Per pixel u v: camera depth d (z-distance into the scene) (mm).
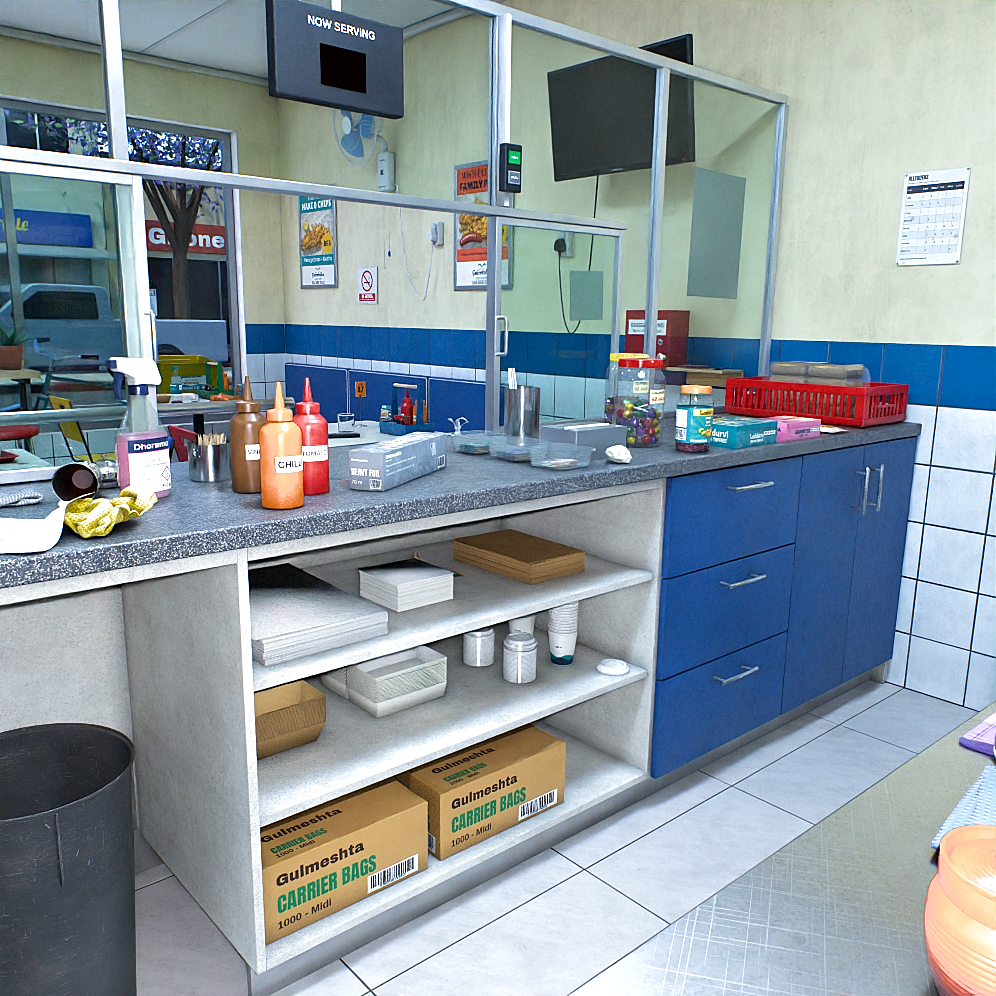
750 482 2381
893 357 3057
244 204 5925
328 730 1919
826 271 3201
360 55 2040
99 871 1470
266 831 1752
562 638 2268
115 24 1722
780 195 3277
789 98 3224
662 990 514
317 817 1803
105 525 1310
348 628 1700
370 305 5422
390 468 1717
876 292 3075
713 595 2354
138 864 2062
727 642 2438
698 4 3456
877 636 3066
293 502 1536
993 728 847
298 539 1522
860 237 3092
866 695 3113
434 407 4967
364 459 1697
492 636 2288
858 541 2853
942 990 501
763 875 622
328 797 1672
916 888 610
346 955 1812
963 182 2816
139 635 1876
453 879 1982
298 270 6020
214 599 1546
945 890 495
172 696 1770
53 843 1396
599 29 3835
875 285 3074
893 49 2930
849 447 2716
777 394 3033
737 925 570
